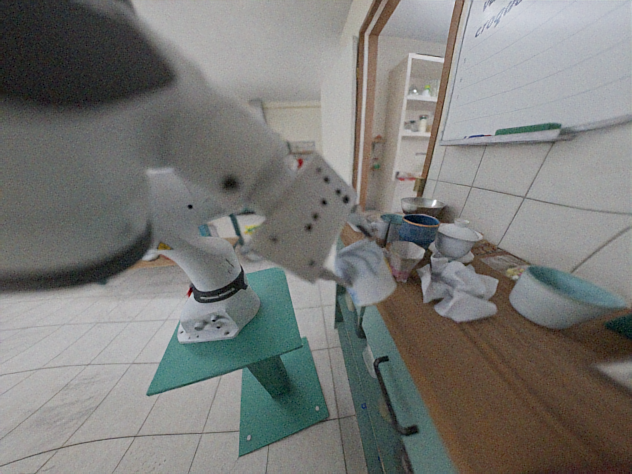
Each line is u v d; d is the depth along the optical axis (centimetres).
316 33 133.3
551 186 26.5
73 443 57.6
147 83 5.9
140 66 5.5
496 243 38.8
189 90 8.5
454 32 39.5
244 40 135.9
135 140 6.4
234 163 10.2
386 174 189.7
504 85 30.8
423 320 22.2
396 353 23.8
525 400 12.6
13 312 122.6
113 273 10.2
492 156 37.2
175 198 22.2
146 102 6.1
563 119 23.4
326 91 166.3
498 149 35.4
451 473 12.5
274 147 11.4
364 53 104.7
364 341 64.2
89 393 72.3
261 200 13.3
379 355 30.6
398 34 132.4
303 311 123.4
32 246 5.6
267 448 58.0
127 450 55.7
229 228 295.3
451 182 51.3
